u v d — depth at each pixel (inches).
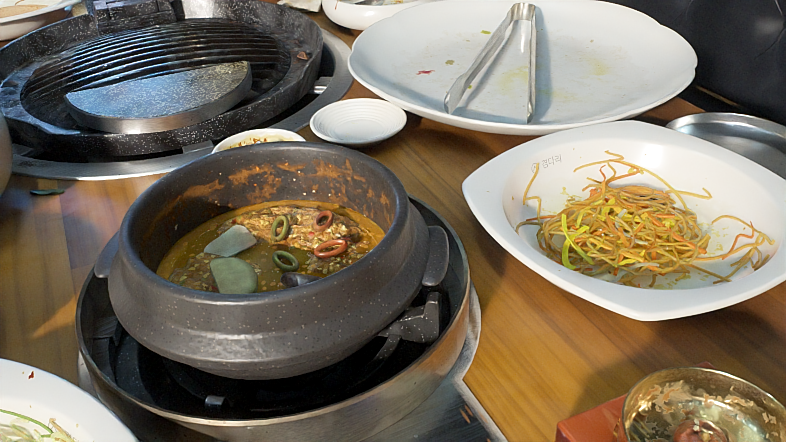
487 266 17.57
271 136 22.31
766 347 14.98
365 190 16.64
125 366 15.69
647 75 25.31
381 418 13.27
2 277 17.95
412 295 14.02
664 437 11.93
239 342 12.70
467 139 22.95
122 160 34.64
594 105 23.93
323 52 30.42
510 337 15.52
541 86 25.36
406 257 14.27
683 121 22.18
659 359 14.82
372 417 13.10
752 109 45.49
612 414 12.32
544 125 20.69
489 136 23.05
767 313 15.82
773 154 21.08
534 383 14.42
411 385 13.41
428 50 28.39
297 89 25.38
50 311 16.81
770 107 44.02
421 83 25.94
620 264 16.41
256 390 14.69
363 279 13.17
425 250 14.93
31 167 22.30
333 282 12.79
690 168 19.21
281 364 12.73
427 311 15.30
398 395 13.26
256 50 27.69
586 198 19.40
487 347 15.30
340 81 26.78
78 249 18.82
